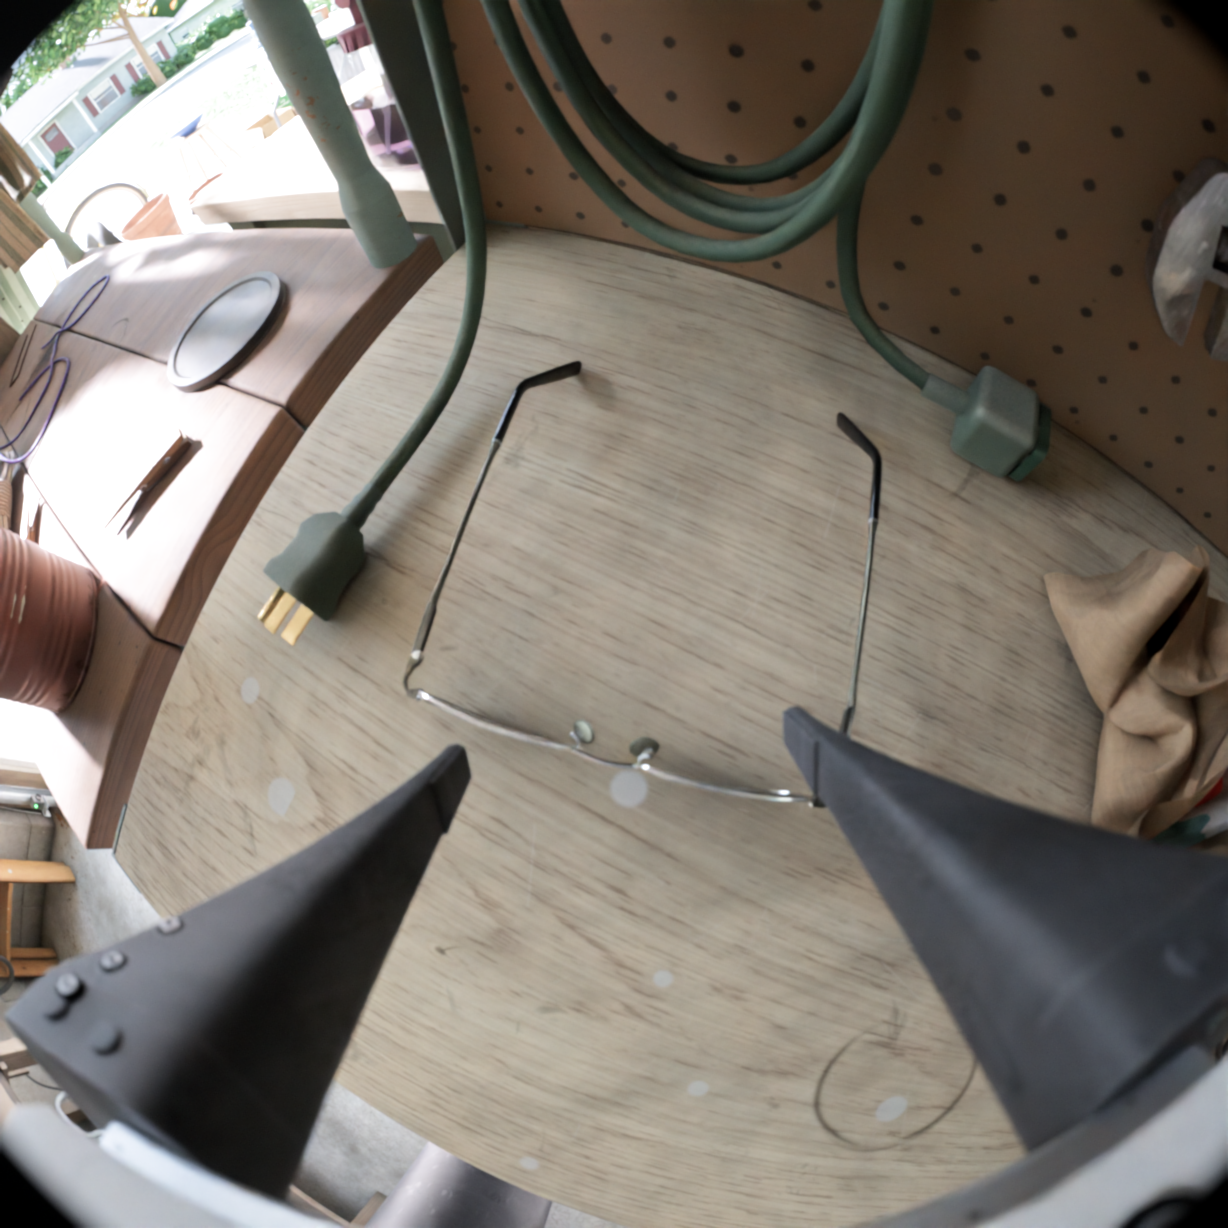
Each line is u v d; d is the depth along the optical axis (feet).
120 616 0.764
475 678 0.617
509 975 0.523
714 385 0.699
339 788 0.592
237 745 0.614
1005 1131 0.386
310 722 0.616
